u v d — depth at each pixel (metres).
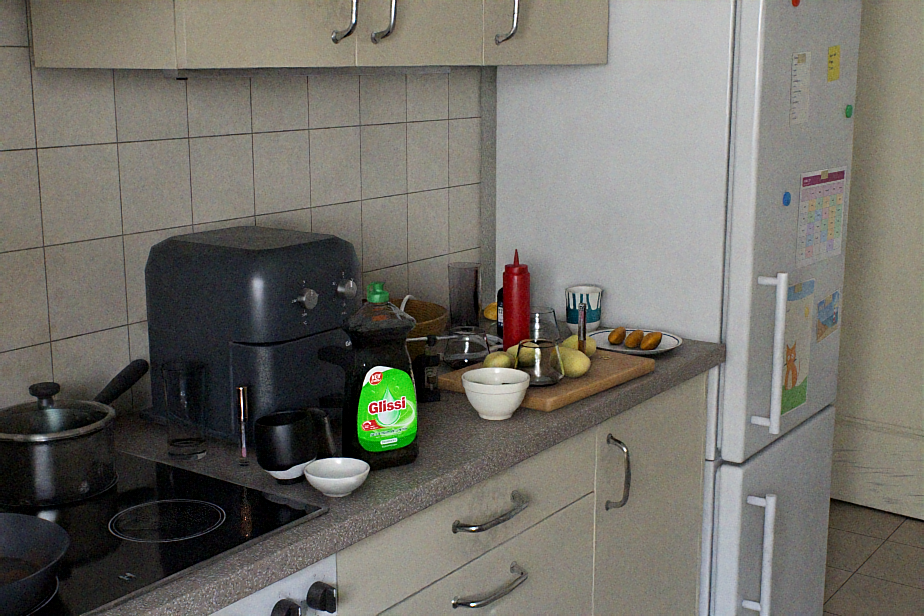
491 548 1.935
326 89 2.346
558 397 2.060
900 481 3.986
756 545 2.682
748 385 2.534
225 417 1.850
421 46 2.040
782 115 2.511
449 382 2.170
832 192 2.815
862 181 3.910
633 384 2.219
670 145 2.530
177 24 1.629
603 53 2.539
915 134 3.780
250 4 1.714
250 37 1.721
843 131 2.830
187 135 2.077
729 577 2.616
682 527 2.540
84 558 1.442
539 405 2.052
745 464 2.591
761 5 2.371
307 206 2.341
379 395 1.737
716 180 2.483
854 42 2.819
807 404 2.850
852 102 2.858
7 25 1.777
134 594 1.346
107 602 1.326
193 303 1.846
